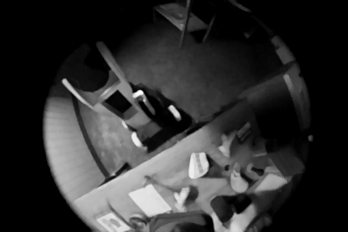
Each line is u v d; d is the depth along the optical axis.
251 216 0.272
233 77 1.263
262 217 0.181
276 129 0.534
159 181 0.335
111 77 1.021
